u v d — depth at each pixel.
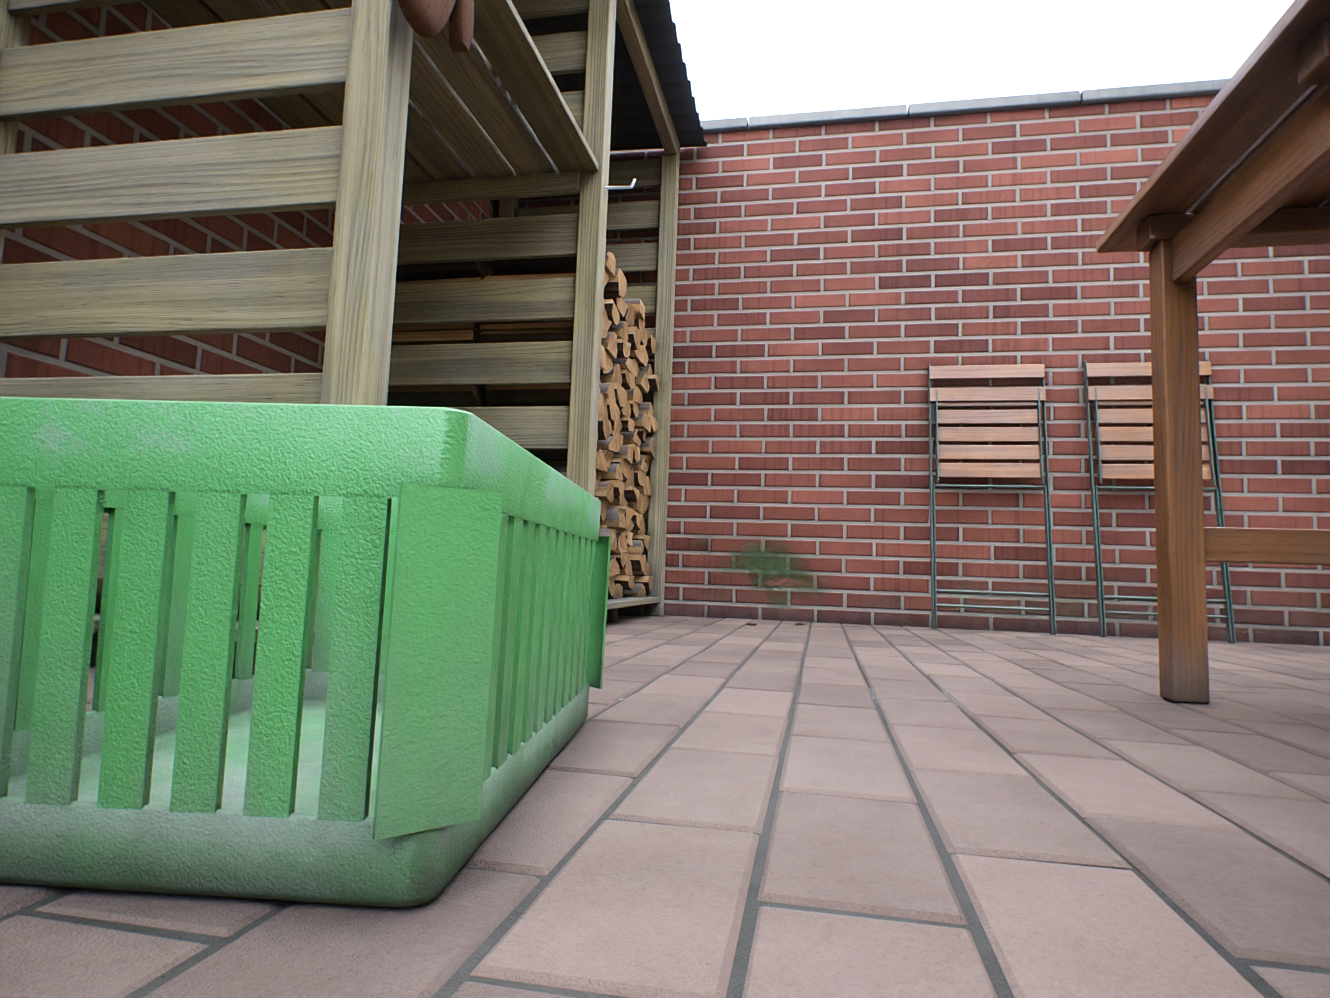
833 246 2.964
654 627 2.261
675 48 2.531
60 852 0.362
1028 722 0.904
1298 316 2.631
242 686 0.759
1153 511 2.657
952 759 0.698
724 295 3.028
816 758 0.682
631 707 0.907
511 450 0.454
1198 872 0.438
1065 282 2.788
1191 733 0.870
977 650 1.856
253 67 1.089
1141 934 0.357
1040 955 0.335
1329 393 2.590
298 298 1.037
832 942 0.341
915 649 1.833
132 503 0.373
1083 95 2.818
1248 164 1.031
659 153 3.141
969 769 0.662
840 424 2.891
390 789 0.345
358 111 1.025
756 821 0.500
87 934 0.324
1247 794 0.616
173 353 1.616
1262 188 0.922
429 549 0.360
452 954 0.316
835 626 2.602
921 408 2.841
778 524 2.898
